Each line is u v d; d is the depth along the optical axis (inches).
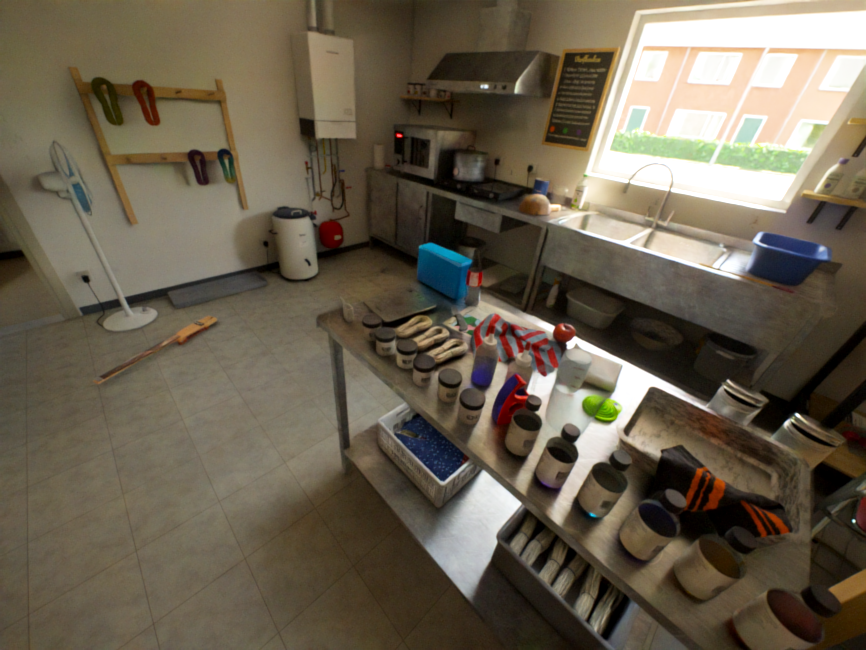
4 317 96.90
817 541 59.21
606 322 98.01
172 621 45.02
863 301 72.22
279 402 78.07
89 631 43.54
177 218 105.87
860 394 57.98
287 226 114.99
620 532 23.66
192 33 89.83
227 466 64.05
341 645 44.32
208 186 107.72
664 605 20.80
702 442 31.66
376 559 52.95
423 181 124.69
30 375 79.30
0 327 93.06
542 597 40.52
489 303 51.23
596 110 95.57
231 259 122.42
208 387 80.31
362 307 47.64
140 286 107.13
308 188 127.62
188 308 107.54
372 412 77.60
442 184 119.53
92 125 84.17
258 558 51.88
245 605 47.03
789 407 85.06
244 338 96.85
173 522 55.21
